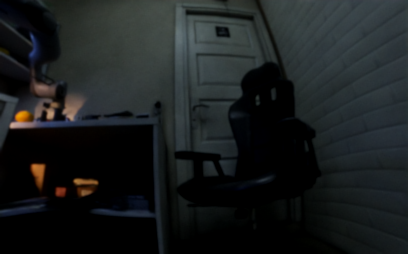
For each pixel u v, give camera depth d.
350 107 0.857
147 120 0.724
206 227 1.263
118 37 1.573
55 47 0.788
